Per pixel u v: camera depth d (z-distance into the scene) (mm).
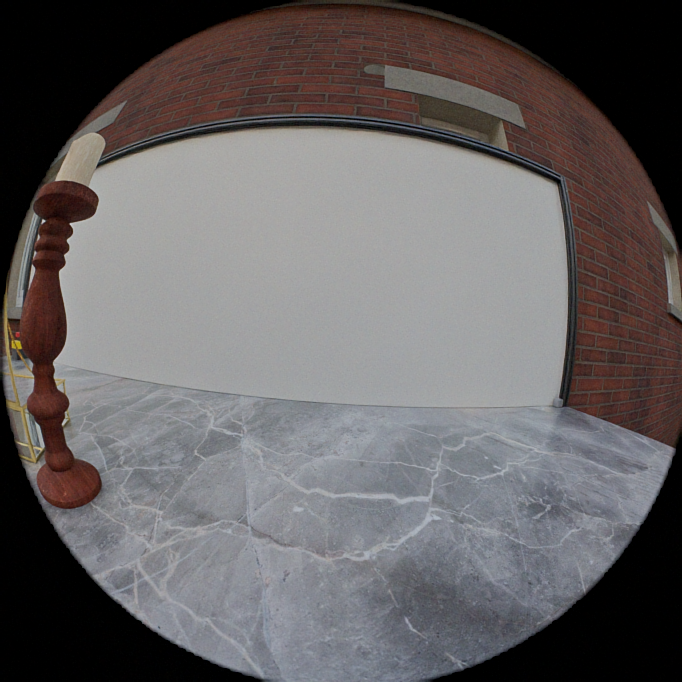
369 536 158
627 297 892
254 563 121
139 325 471
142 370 477
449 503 197
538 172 474
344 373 493
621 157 844
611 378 911
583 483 190
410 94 789
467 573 116
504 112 800
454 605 92
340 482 231
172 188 454
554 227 491
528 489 203
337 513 184
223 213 465
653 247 892
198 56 706
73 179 97
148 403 360
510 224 487
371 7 708
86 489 119
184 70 713
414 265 486
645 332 915
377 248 481
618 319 894
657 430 989
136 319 470
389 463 274
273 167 462
